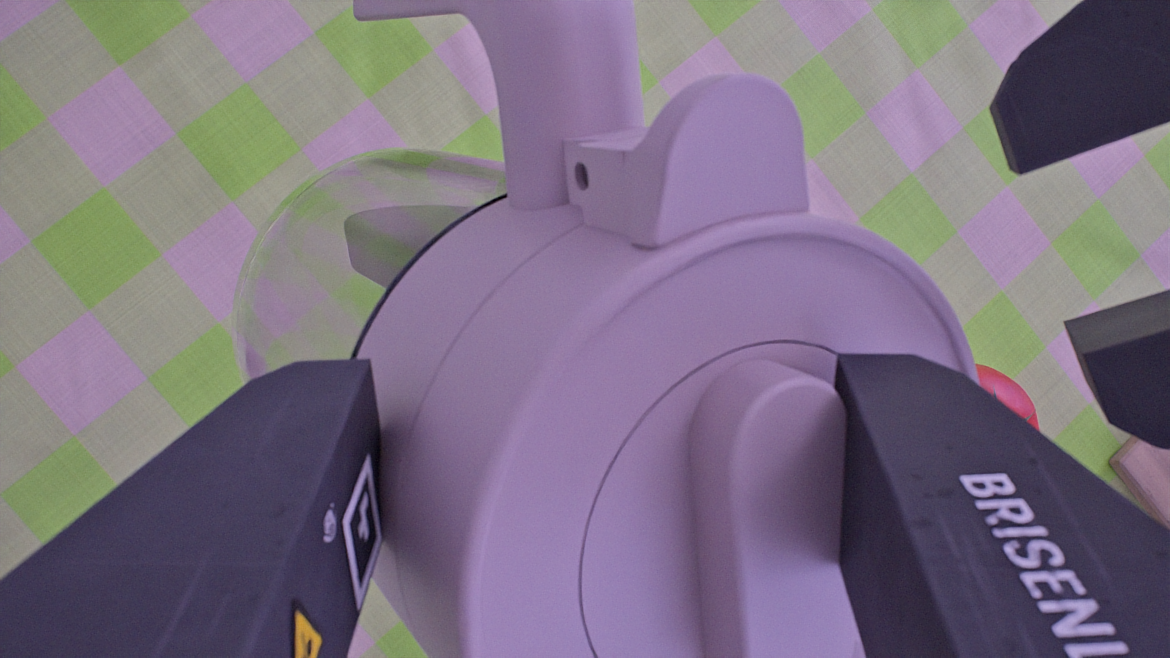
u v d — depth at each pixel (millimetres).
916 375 125
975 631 87
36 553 101
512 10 140
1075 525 99
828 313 133
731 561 123
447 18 408
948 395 121
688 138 114
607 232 129
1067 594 91
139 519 105
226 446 116
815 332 132
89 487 373
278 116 394
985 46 453
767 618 126
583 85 142
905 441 113
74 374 374
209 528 103
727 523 122
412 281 151
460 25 409
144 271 381
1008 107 127
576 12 140
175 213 384
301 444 116
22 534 368
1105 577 93
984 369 403
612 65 144
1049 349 451
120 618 92
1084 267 456
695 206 118
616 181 124
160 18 387
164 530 103
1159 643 85
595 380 117
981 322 445
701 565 130
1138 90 122
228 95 390
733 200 120
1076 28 123
